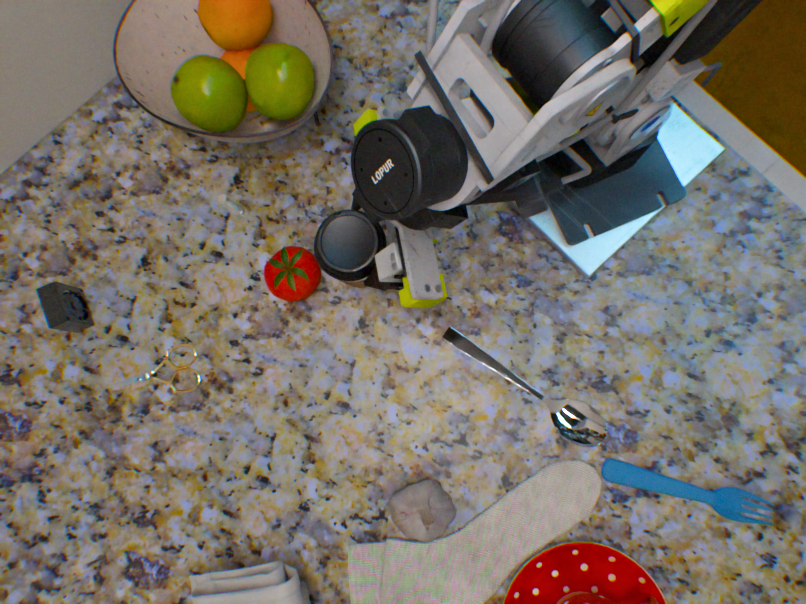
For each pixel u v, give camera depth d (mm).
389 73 635
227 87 524
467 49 309
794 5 1434
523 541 548
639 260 585
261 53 524
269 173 627
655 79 411
